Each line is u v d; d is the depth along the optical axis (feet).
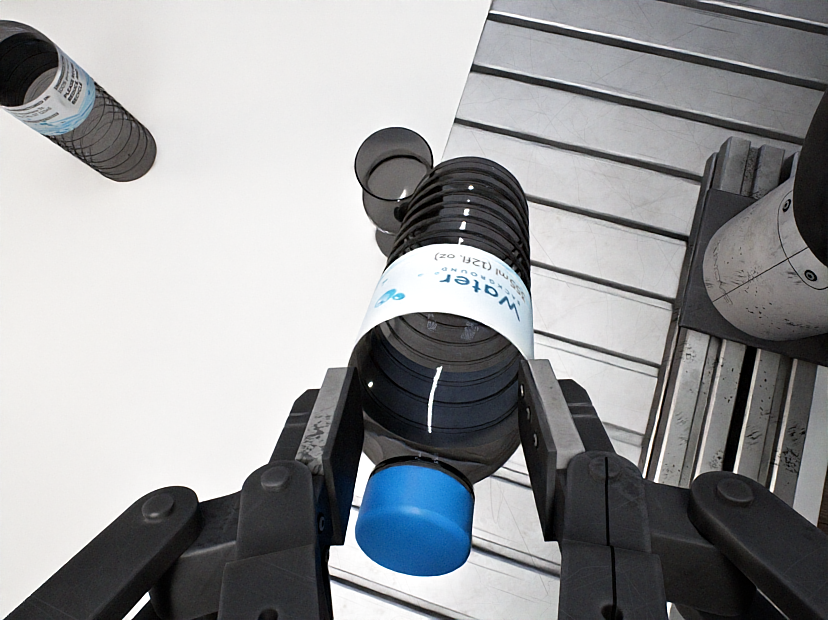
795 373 1.171
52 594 0.244
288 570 0.229
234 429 1.373
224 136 1.539
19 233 1.533
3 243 1.531
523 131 1.477
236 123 1.544
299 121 1.529
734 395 1.173
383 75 1.535
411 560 0.400
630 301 1.362
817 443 1.270
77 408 1.418
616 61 1.494
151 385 1.413
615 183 1.426
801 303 0.944
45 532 1.361
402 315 0.479
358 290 1.417
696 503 0.271
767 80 1.447
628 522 0.261
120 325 1.453
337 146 1.503
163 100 1.579
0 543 1.365
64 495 1.375
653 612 0.200
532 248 1.410
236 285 1.448
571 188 1.433
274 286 1.439
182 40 1.615
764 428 1.155
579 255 1.396
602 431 0.353
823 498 3.849
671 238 1.425
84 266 1.496
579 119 1.469
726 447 1.157
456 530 0.371
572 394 0.395
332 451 0.335
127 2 1.659
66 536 1.355
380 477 0.400
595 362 1.340
